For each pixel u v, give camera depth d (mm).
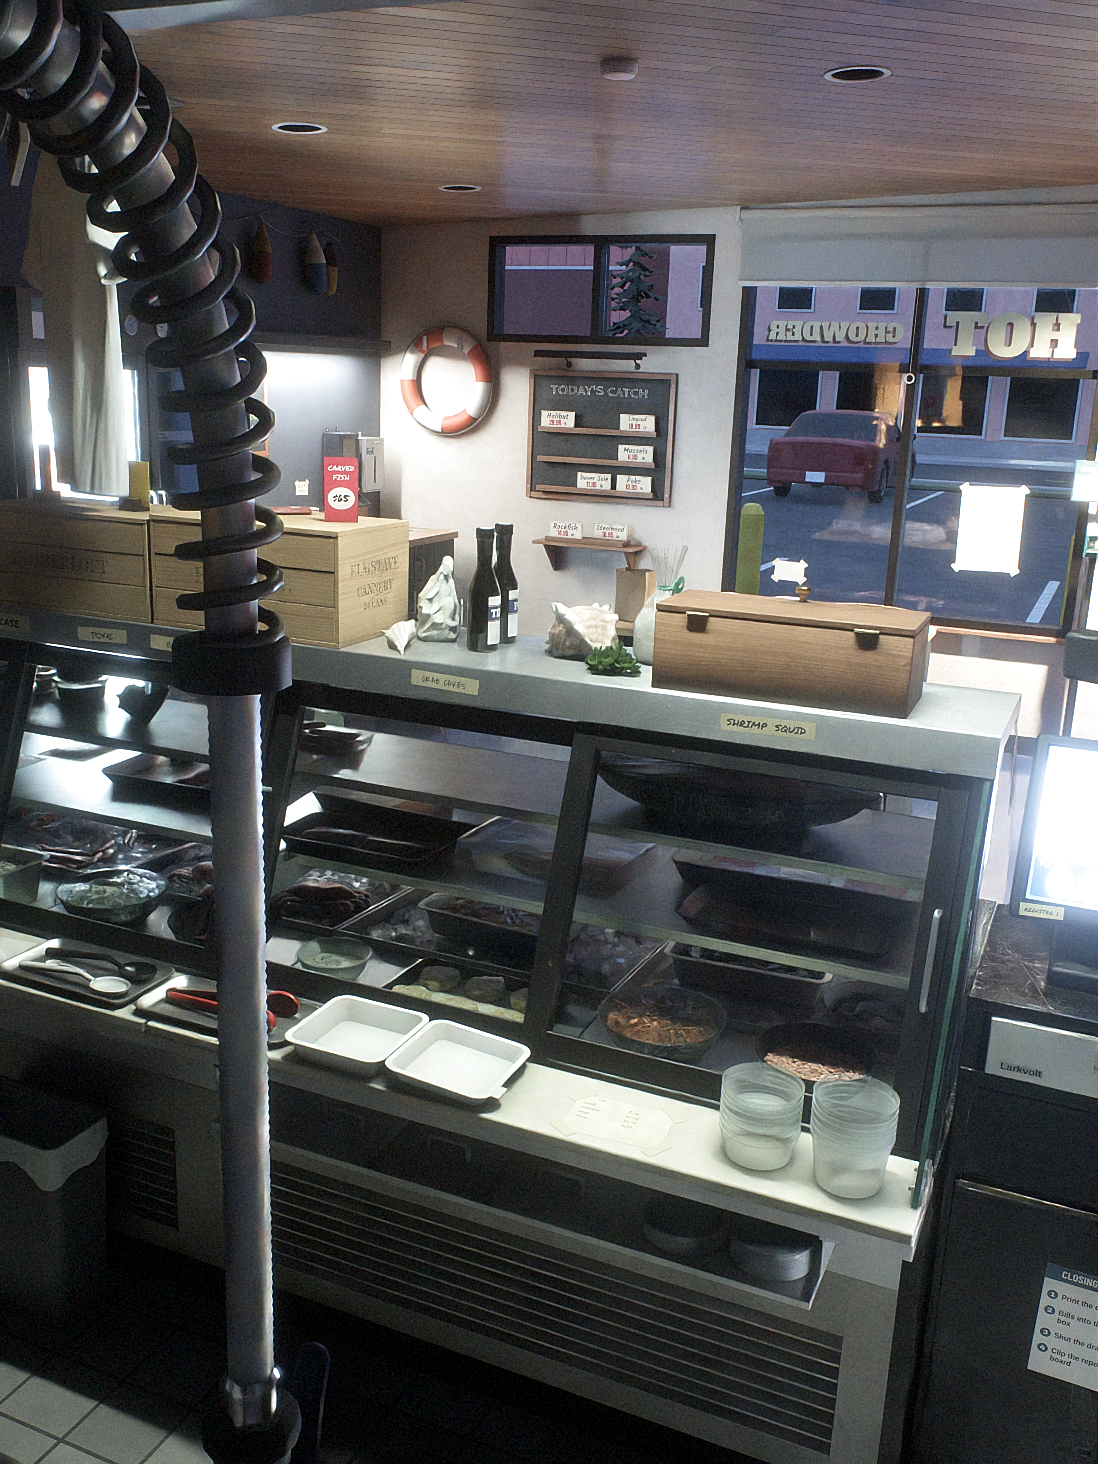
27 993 2294
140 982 2328
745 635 2039
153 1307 2583
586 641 2274
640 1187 2055
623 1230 1949
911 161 5498
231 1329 550
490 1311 2258
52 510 2523
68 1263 2475
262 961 512
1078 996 1956
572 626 2271
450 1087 1968
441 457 7750
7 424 4459
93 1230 2526
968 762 1924
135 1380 2396
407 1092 2011
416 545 7206
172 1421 2306
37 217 2532
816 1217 1768
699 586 7289
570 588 7605
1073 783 2037
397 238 7549
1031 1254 1979
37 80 345
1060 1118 1934
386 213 7016
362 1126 2162
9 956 2418
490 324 7432
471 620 2333
